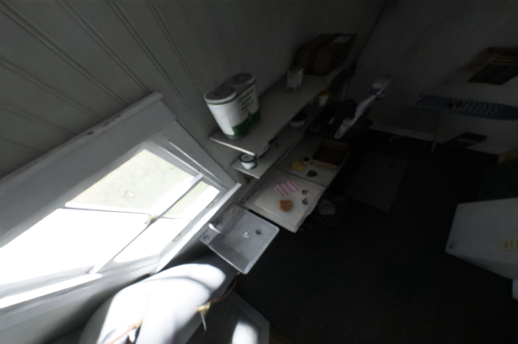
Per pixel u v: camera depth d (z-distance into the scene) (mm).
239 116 514
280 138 1066
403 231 1848
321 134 1825
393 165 2333
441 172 2171
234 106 465
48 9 228
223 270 1273
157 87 401
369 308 1530
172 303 686
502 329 1328
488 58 1479
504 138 1984
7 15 208
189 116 531
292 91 759
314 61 755
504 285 1471
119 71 327
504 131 1919
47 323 595
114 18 280
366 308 1533
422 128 2376
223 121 517
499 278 1502
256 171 940
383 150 2526
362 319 1498
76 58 274
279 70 785
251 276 1840
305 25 729
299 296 1666
